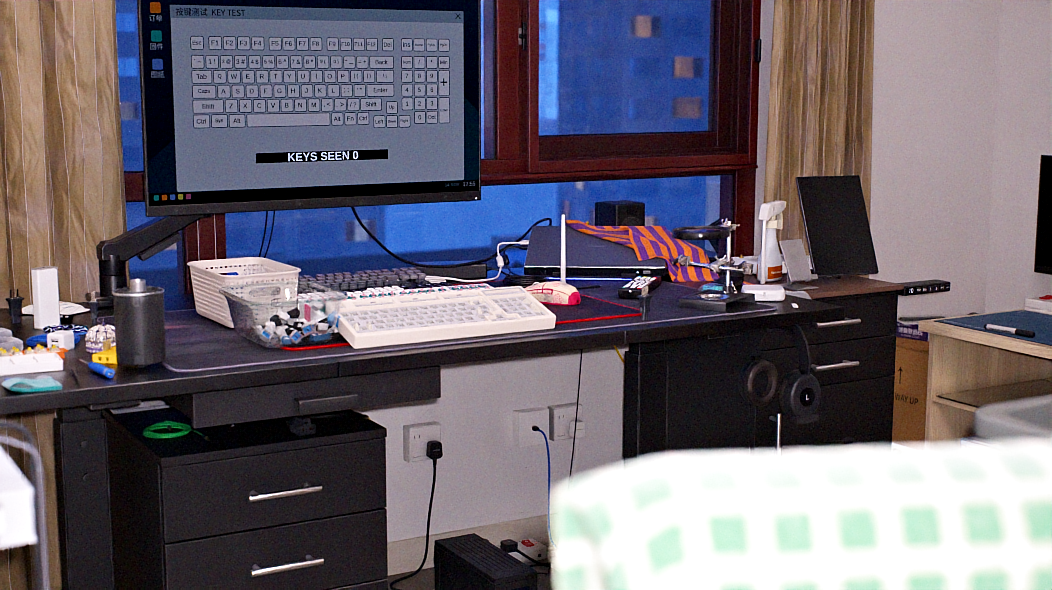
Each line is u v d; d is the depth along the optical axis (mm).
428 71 2941
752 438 3227
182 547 2357
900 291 3375
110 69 2866
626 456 3118
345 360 2304
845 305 3302
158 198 2700
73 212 2891
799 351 2954
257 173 2790
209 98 2722
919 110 4092
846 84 3825
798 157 3762
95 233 2900
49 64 2850
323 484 2468
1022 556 650
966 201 4235
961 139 4190
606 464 3716
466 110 2996
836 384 3322
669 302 2854
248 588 2425
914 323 3955
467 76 2987
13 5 2762
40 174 2819
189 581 2371
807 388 2944
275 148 2801
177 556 2354
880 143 4035
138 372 2213
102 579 2534
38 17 2779
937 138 4142
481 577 3036
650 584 628
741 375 3071
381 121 2904
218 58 2720
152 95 2668
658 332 2603
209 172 2742
